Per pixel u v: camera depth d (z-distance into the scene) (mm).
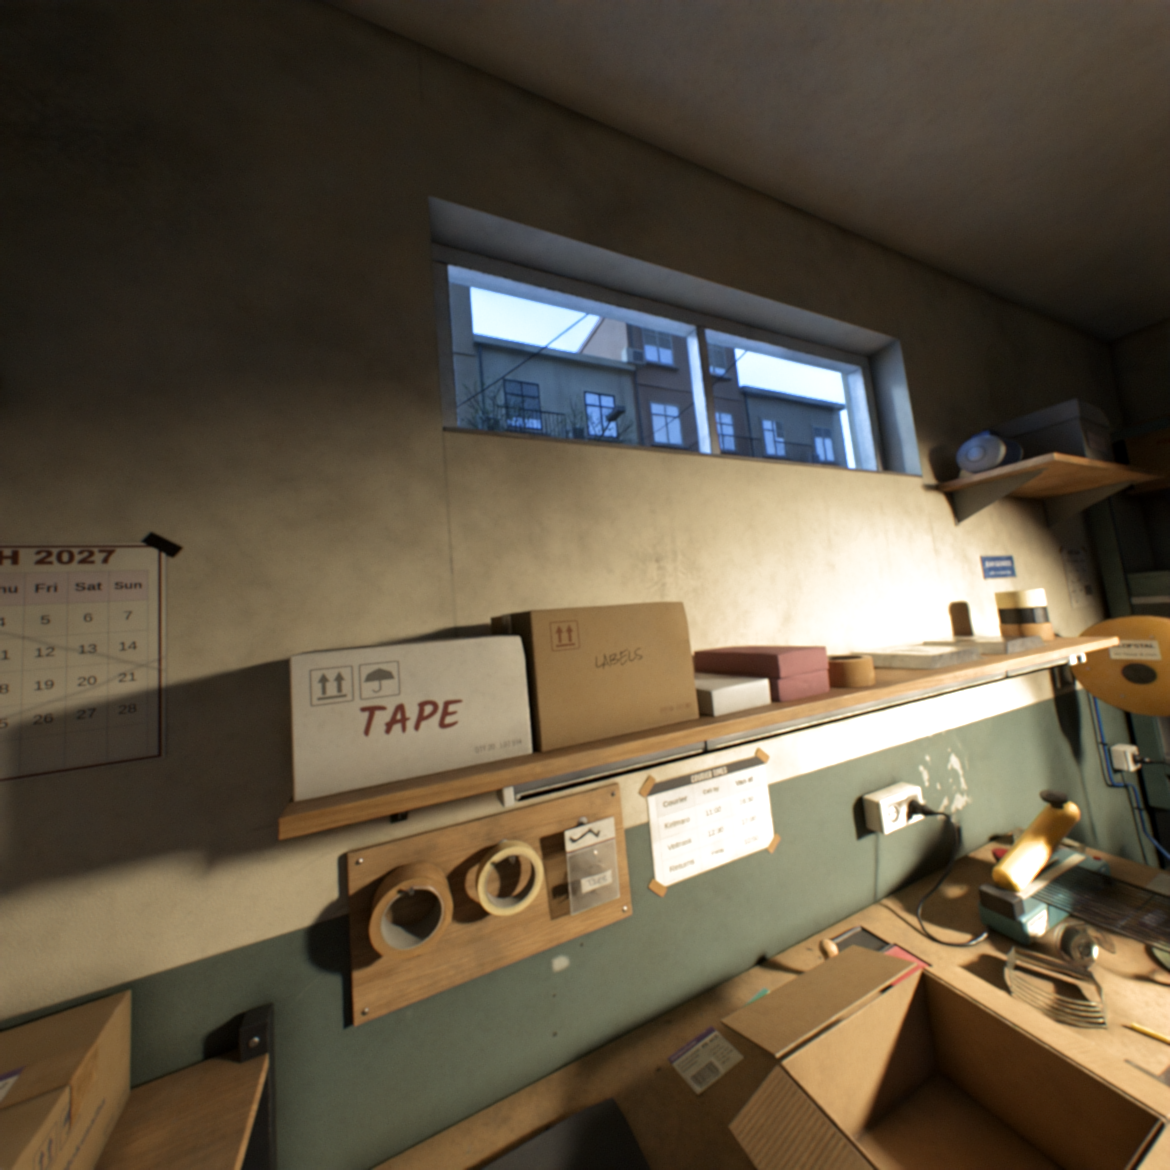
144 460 604
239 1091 506
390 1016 639
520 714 526
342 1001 619
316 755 439
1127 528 1957
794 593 1074
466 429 794
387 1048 633
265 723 622
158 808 567
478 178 865
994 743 1338
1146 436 1870
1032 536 1595
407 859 661
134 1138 466
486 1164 599
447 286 917
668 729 586
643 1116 641
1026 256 1531
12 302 570
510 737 518
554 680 545
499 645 527
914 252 1472
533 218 905
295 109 742
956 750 1258
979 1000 626
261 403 669
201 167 675
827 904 995
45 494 560
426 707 485
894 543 1260
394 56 826
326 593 672
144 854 556
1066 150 1166
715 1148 596
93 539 573
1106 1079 514
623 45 878
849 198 1254
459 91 872
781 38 887
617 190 1005
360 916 629
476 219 875
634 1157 578
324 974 614
